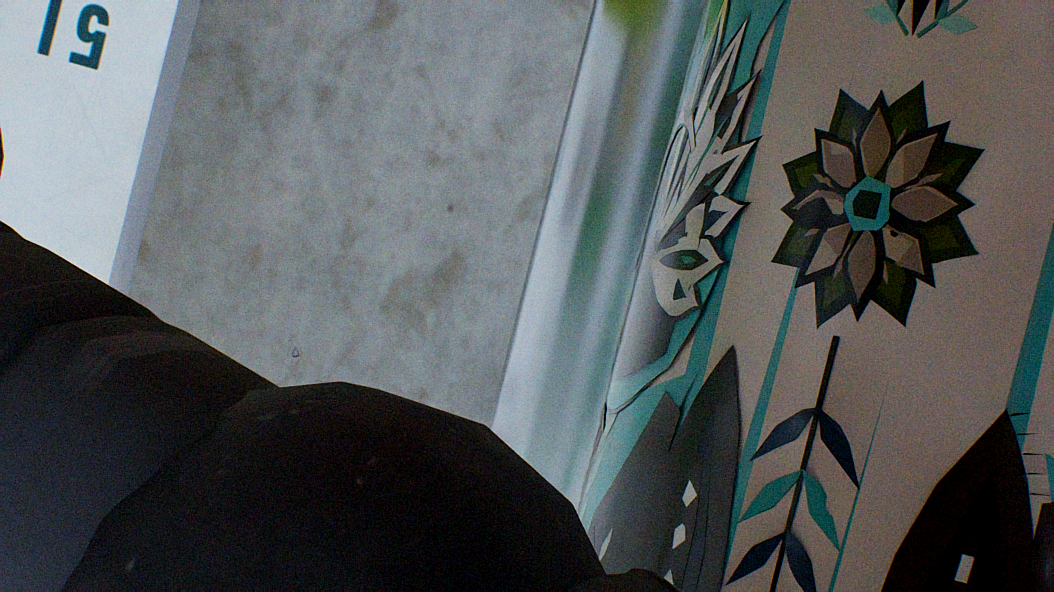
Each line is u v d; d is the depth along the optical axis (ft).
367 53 2.588
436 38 2.627
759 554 0.648
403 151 2.623
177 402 0.358
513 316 2.715
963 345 0.629
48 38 1.797
